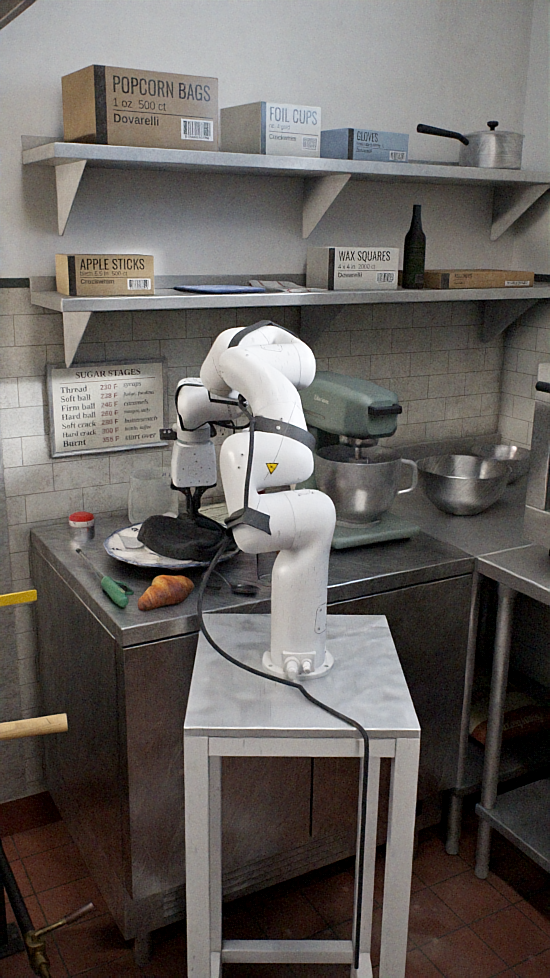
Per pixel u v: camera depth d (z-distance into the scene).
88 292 2.026
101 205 2.209
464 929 2.200
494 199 2.782
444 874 2.389
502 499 2.623
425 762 2.247
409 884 1.438
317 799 2.099
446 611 2.152
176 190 2.292
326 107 2.437
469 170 2.389
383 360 2.738
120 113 1.928
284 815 2.061
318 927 2.200
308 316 2.520
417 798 2.266
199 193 2.323
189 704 1.424
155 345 2.368
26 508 2.307
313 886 2.338
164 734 1.845
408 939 2.166
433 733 2.235
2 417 2.220
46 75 2.074
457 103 2.638
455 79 2.614
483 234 2.804
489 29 2.628
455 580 2.141
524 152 2.785
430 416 2.882
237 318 2.464
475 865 2.424
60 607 2.138
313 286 2.408
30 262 2.161
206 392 1.904
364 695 1.459
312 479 2.381
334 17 2.384
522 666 3.076
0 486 2.256
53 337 2.232
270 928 2.195
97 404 2.326
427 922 2.221
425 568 2.084
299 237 2.495
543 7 2.651
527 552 2.185
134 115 1.945
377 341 2.710
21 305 2.175
